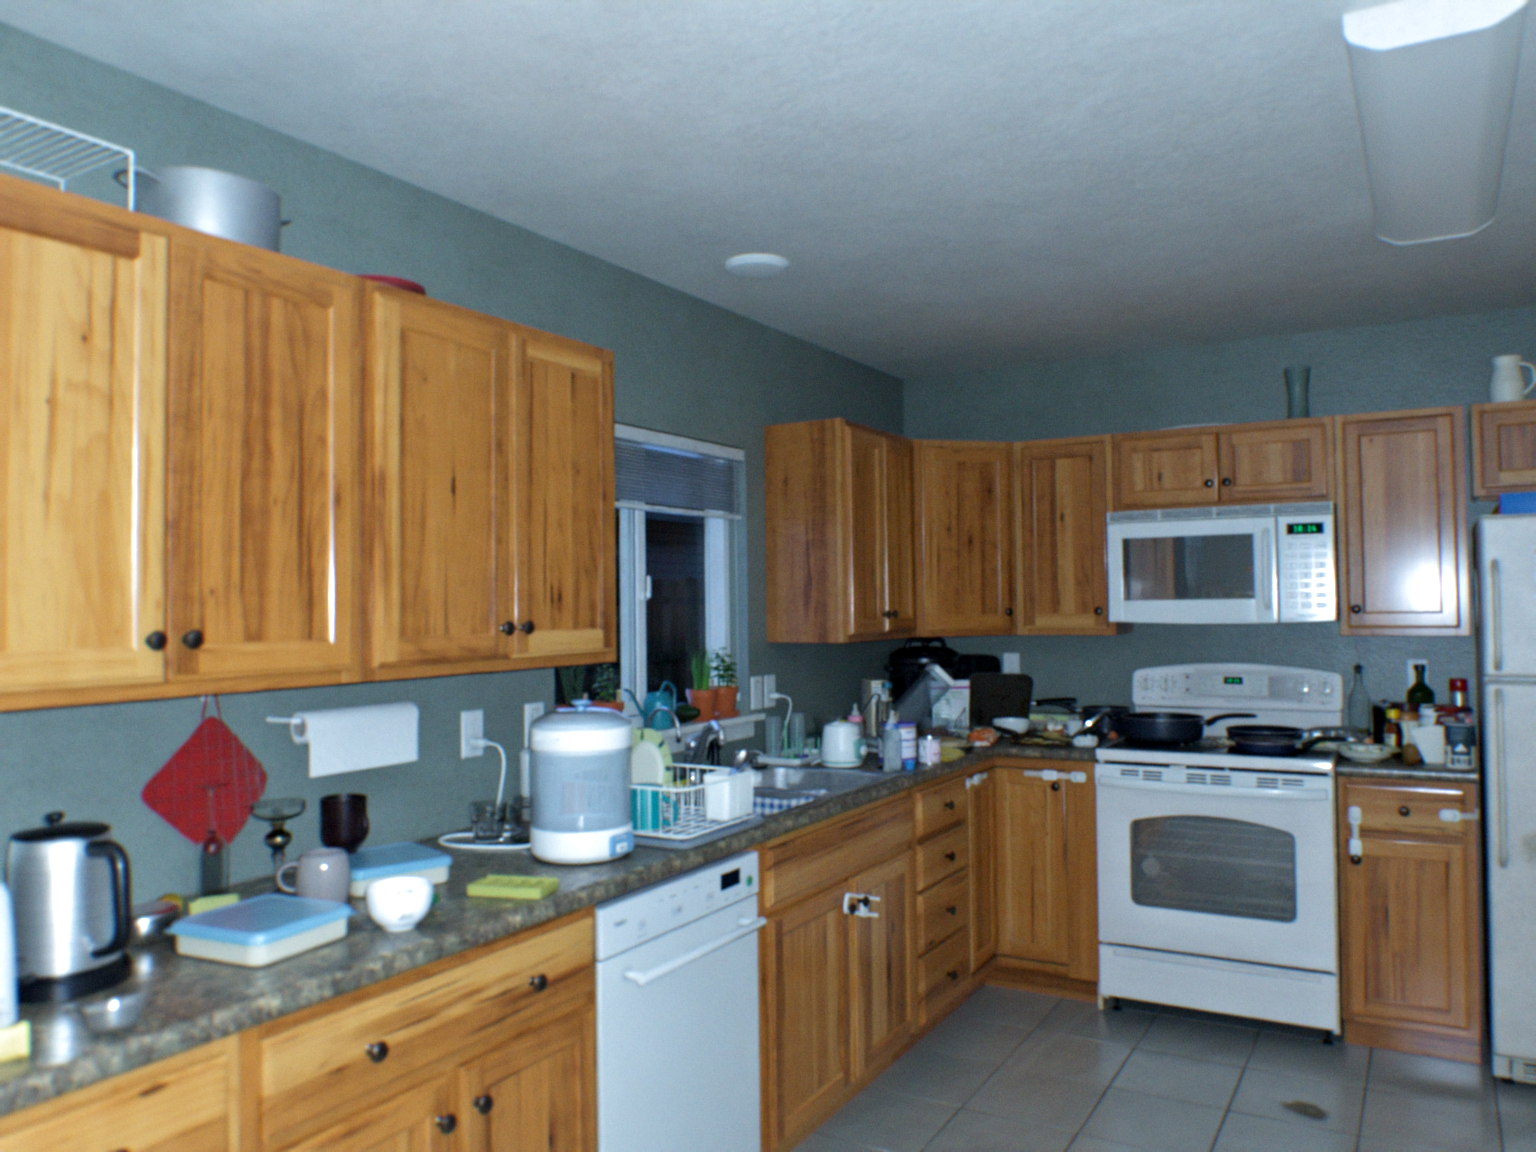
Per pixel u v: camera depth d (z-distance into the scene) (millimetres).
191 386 1801
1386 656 4061
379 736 2365
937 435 4961
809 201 2783
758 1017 2697
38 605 1599
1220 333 4223
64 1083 1312
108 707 1992
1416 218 2720
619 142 2410
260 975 1639
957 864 3773
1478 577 3457
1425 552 3730
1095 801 3974
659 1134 2345
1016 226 2987
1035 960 4081
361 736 2325
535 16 1885
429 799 2625
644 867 2305
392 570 2143
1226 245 3163
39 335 1609
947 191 2725
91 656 1654
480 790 2766
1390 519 3784
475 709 2759
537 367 2519
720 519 3882
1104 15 1903
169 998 1542
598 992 2196
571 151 2455
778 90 2174
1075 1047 3629
